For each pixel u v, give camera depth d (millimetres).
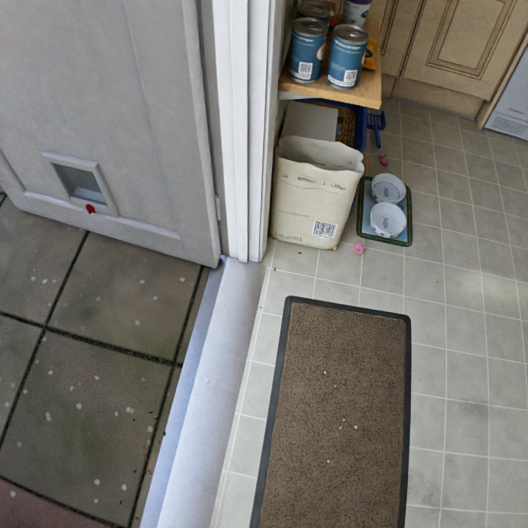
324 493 914
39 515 864
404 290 1208
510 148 1569
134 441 976
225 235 1150
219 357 1086
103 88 734
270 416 1014
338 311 1164
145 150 863
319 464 950
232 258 1245
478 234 1323
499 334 1132
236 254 1229
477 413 1012
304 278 1225
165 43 592
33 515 862
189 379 1053
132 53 642
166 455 954
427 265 1255
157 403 1030
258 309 1171
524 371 1069
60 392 1032
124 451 962
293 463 951
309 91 766
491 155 1537
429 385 1056
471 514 875
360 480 928
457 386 1053
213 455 956
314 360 1089
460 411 1016
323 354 1098
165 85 669
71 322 1139
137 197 1040
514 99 1431
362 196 1388
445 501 897
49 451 949
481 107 1585
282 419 1008
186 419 1000
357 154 1027
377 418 1008
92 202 1131
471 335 1131
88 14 590
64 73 724
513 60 1291
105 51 652
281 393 1042
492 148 1560
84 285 1203
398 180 1379
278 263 1250
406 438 981
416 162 1491
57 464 933
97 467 937
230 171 910
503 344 1115
